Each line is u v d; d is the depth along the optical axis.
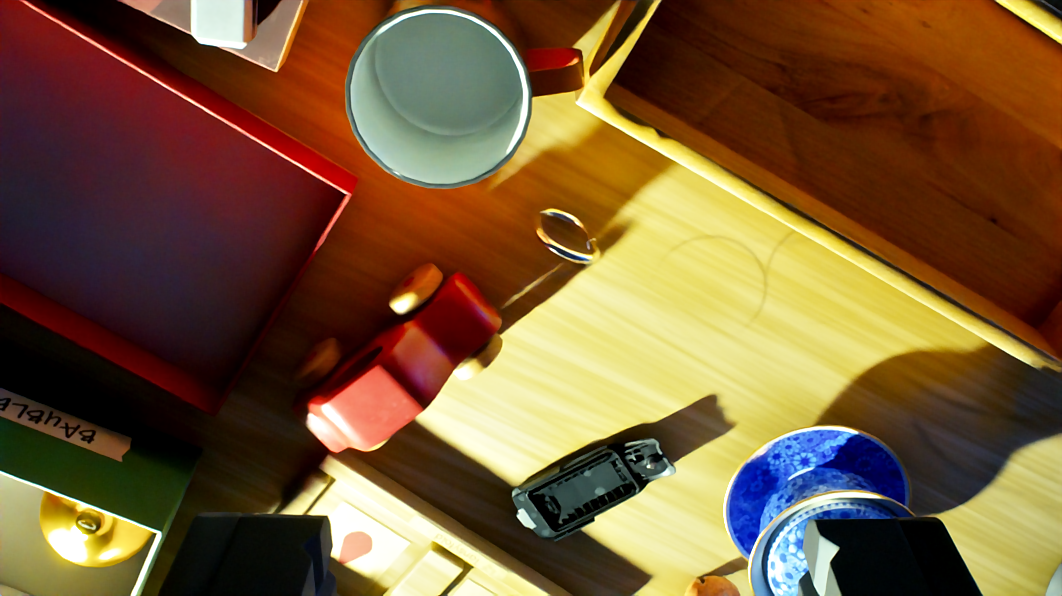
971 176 0.618
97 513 0.636
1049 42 0.589
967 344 0.672
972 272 0.642
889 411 0.690
